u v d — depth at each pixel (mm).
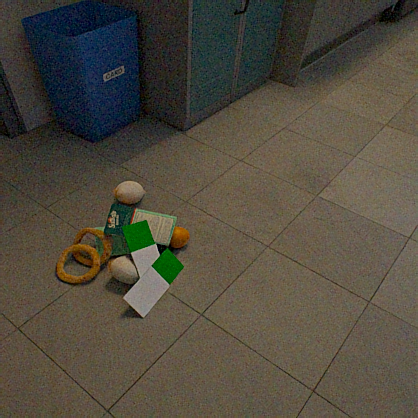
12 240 1111
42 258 1069
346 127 1601
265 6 1482
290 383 851
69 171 1338
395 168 1415
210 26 1292
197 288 1017
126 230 971
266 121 1613
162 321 946
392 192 1319
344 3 1754
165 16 1238
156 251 1017
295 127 1588
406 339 934
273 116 1643
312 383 852
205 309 973
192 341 912
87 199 1242
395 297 1019
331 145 1505
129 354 884
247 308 980
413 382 861
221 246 1122
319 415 807
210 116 1626
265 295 1009
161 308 971
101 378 844
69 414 790
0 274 1027
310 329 944
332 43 2088
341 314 977
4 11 1207
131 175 1335
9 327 921
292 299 1003
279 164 1408
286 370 870
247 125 1586
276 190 1305
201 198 1264
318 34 1719
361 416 807
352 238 1162
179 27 1231
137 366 865
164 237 1027
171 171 1358
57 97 1374
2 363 860
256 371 867
